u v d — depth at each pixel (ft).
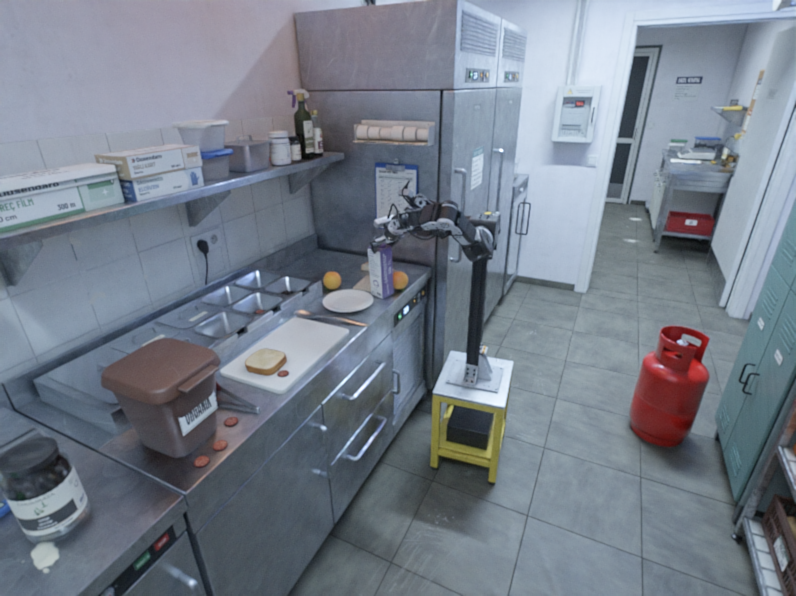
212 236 6.166
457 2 5.728
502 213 10.362
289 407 4.308
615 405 8.632
